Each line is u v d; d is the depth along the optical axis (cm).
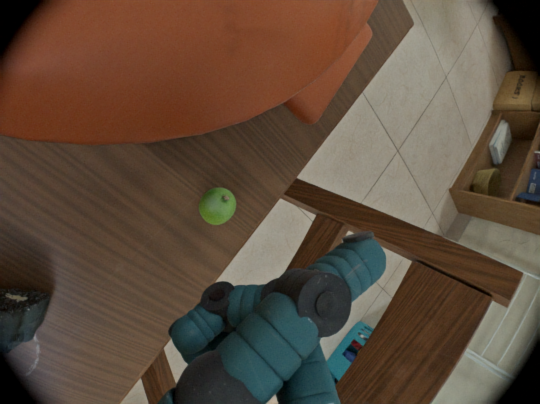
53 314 17.2
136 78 6.5
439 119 150.9
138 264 19.3
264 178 22.4
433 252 23.7
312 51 9.0
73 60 5.7
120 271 18.8
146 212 18.7
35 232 15.7
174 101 7.5
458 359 19.2
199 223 20.7
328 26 8.8
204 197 18.6
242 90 8.3
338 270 7.3
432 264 23.5
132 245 18.8
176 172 19.0
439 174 163.2
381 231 28.0
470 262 21.3
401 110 133.9
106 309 18.9
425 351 21.2
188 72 7.1
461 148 169.5
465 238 173.3
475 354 125.1
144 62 6.4
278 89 9.1
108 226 17.8
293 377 6.9
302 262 34.3
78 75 5.9
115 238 18.1
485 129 178.4
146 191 18.4
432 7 128.8
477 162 168.3
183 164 19.1
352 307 153.4
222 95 8.1
